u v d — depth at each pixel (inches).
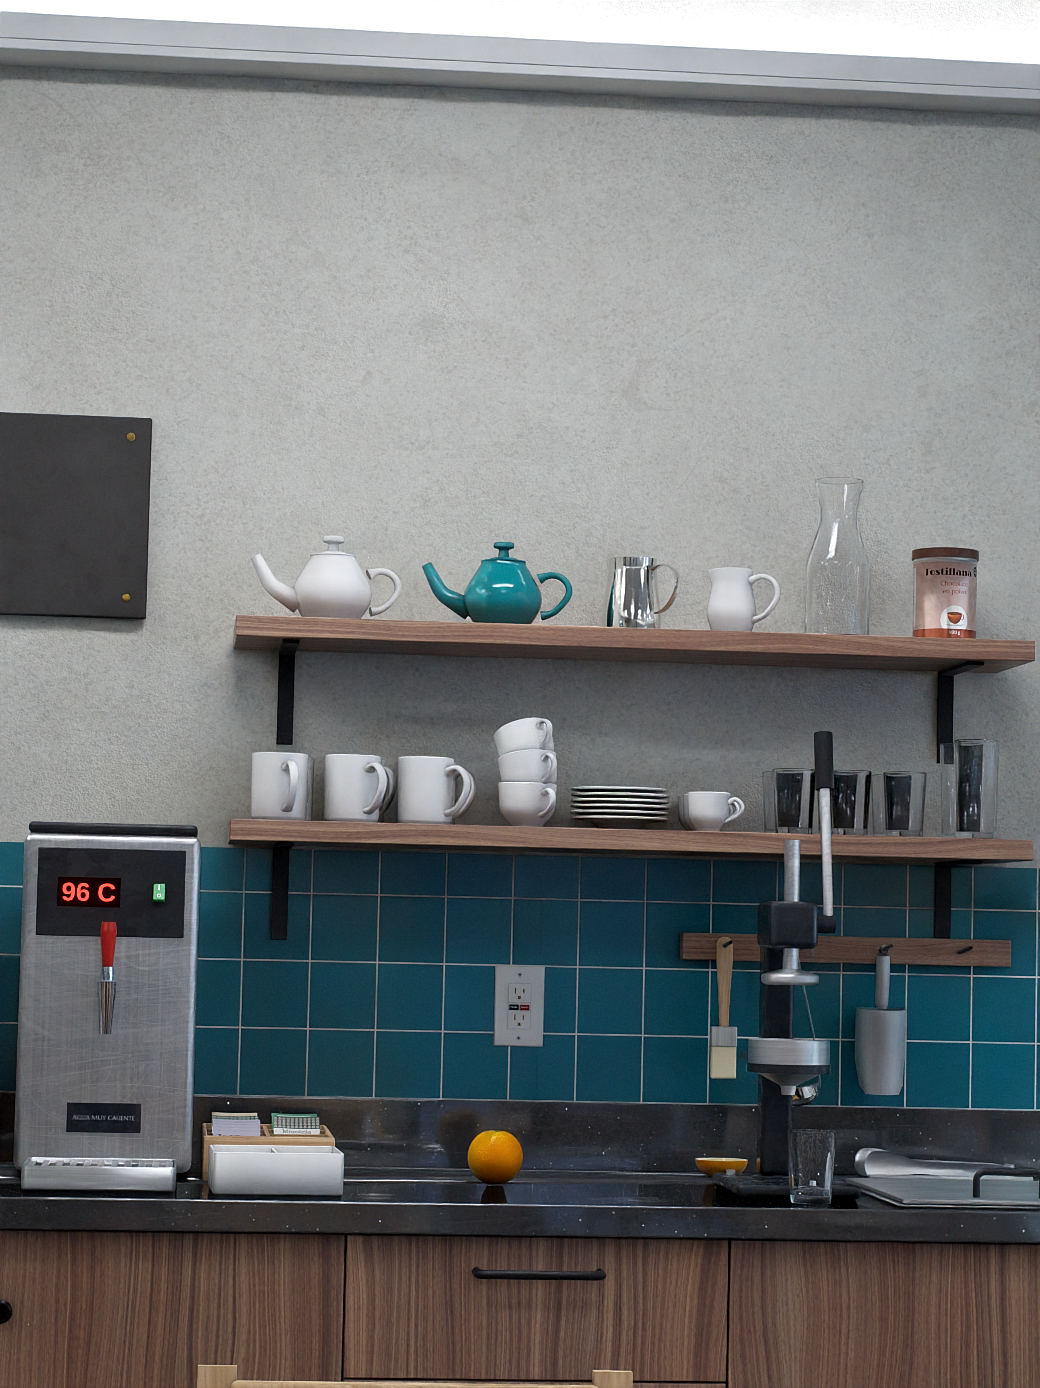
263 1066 190.61
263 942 191.12
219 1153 167.59
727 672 195.11
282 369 193.67
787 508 196.18
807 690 195.53
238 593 192.47
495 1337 166.71
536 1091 192.13
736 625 189.30
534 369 195.21
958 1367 169.02
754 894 194.26
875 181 198.15
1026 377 198.25
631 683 194.48
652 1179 185.31
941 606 190.10
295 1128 184.07
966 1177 186.02
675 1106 192.10
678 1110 192.11
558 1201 168.12
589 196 196.29
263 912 191.24
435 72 192.52
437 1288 166.59
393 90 195.52
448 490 194.17
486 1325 166.71
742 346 196.60
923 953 193.93
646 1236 166.30
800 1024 194.00
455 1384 107.18
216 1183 167.47
